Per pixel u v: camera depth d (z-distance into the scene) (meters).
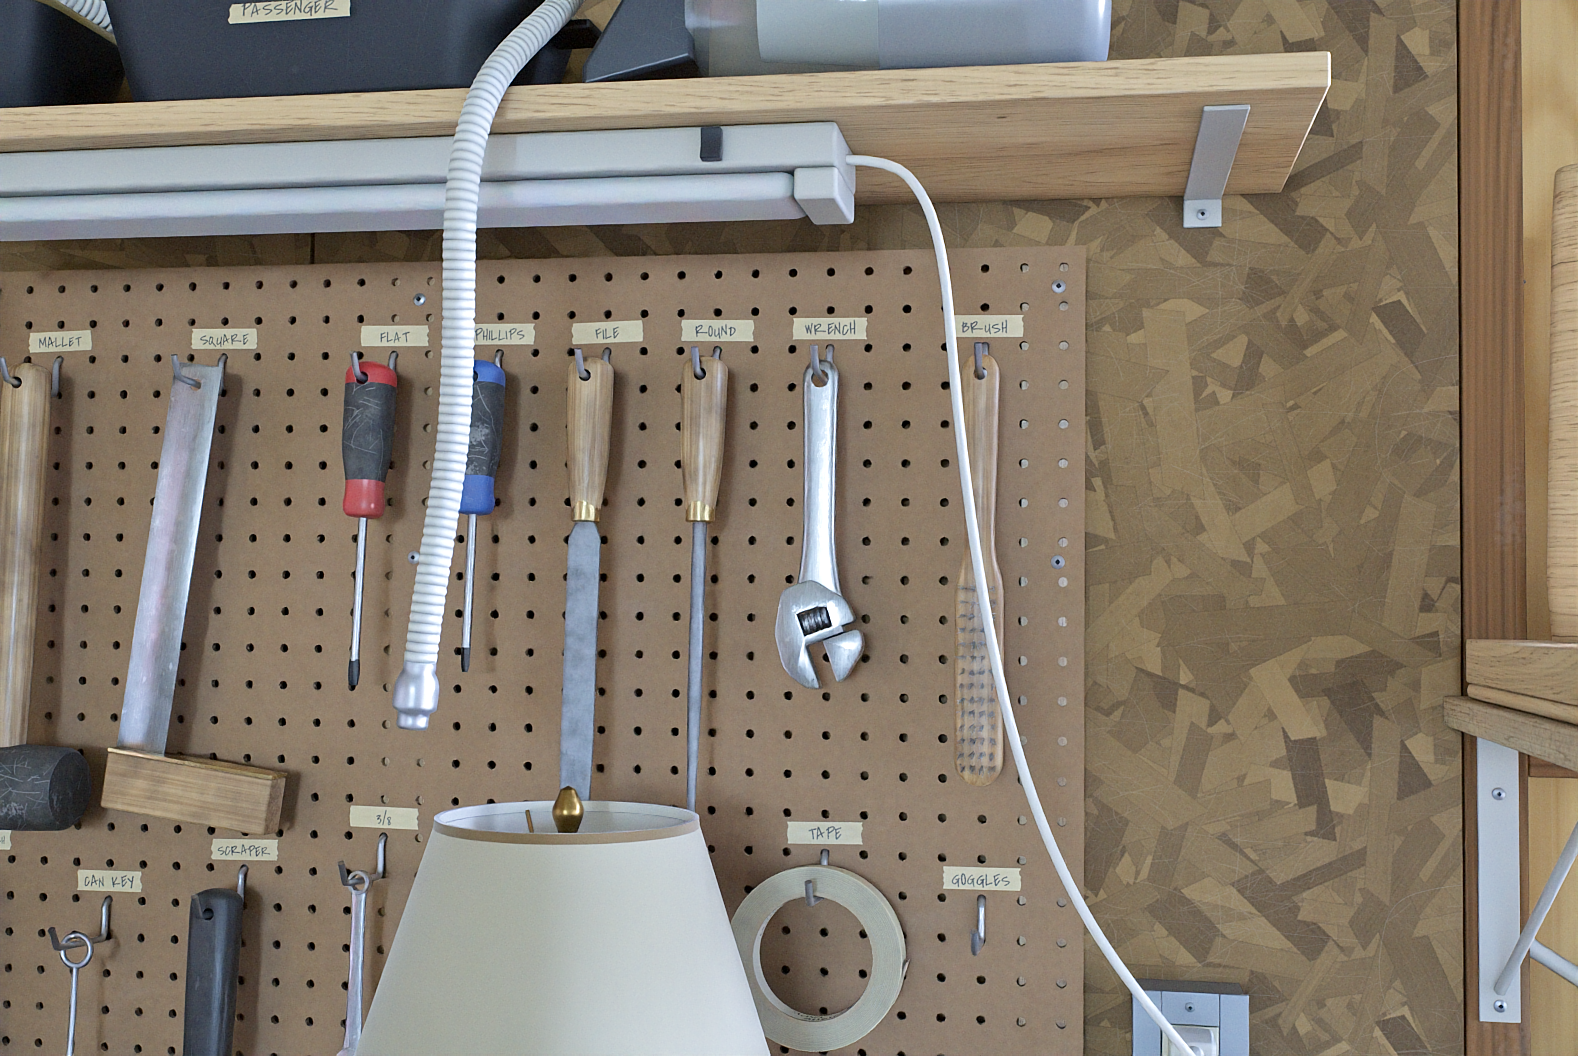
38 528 1.182
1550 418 0.991
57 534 1.252
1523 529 1.076
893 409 1.125
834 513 1.085
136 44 1.052
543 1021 0.831
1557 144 1.165
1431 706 1.080
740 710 1.133
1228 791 1.099
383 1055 0.860
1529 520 1.157
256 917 1.185
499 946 0.846
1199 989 1.073
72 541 1.223
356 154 0.999
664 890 0.875
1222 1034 1.050
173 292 1.219
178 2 1.041
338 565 1.187
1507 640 1.021
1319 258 1.106
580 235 1.193
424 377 1.183
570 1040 0.829
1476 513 1.081
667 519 1.148
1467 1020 1.068
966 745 1.064
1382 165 1.102
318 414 1.195
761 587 1.134
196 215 1.030
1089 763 1.115
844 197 0.982
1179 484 1.114
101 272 1.229
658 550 1.148
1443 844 1.075
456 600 1.171
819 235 1.164
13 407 1.180
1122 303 1.126
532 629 1.160
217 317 1.212
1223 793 1.100
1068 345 1.112
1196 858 1.101
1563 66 1.167
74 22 1.111
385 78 1.022
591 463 1.105
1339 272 1.103
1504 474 1.079
